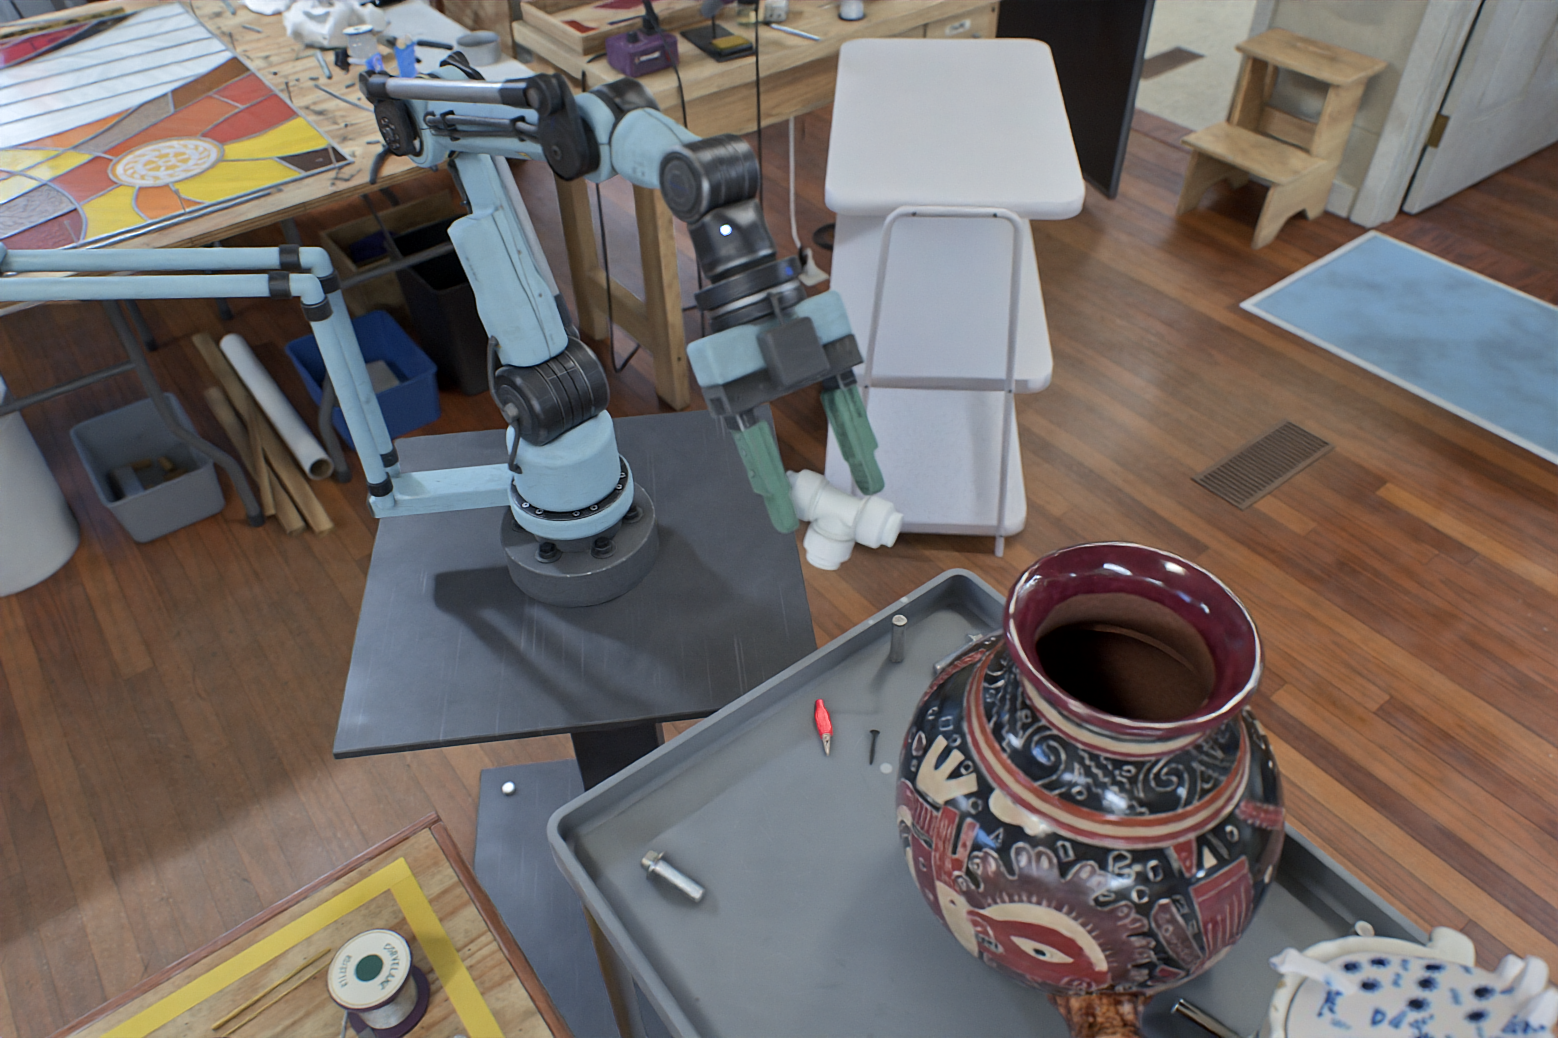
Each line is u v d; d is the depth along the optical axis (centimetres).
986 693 68.9
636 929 81.4
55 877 174.9
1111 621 71.5
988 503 222.1
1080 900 63.5
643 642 107.1
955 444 235.7
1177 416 252.0
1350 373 262.2
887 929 80.9
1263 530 224.6
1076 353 270.8
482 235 93.1
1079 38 307.8
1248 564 217.9
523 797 181.9
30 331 289.6
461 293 245.3
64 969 164.0
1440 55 279.2
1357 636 203.9
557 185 257.3
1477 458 239.0
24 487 212.9
